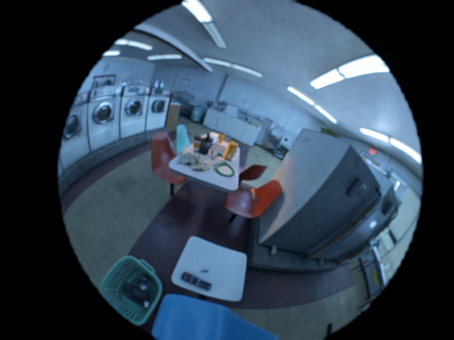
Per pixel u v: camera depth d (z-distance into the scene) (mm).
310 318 474
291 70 1920
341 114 2422
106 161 1097
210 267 577
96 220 521
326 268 1064
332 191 677
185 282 432
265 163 4071
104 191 805
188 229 1137
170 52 2219
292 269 1017
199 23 761
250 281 890
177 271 466
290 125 5162
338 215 787
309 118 4777
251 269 1017
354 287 785
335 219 816
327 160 680
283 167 1433
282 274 1045
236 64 2838
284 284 927
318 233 939
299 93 3011
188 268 513
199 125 4853
